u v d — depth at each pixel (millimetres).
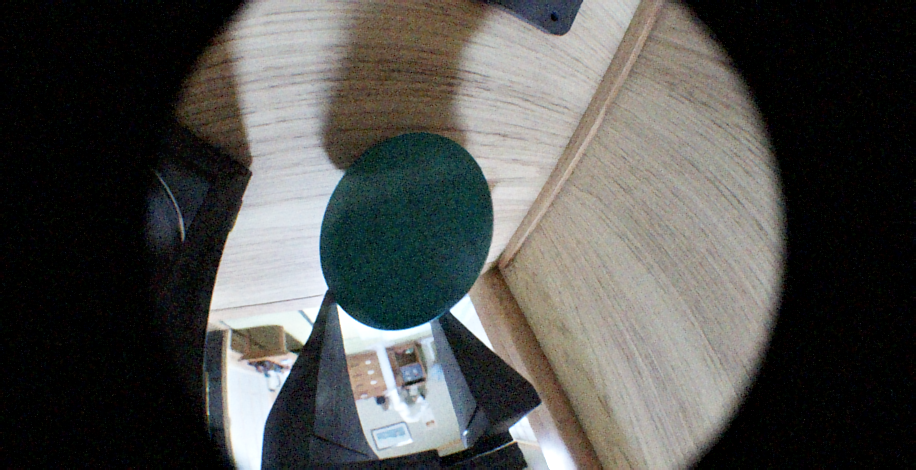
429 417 3137
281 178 105
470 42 91
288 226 132
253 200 104
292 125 87
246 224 112
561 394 220
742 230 71
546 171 202
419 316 87
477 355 78
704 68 67
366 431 2677
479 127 138
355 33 68
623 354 156
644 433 122
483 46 94
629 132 133
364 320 94
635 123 126
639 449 122
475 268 84
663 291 125
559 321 229
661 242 125
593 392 184
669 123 103
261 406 1365
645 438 120
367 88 92
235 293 149
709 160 84
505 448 53
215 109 57
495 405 61
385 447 2569
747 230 68
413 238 95
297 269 168
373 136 115
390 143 114
